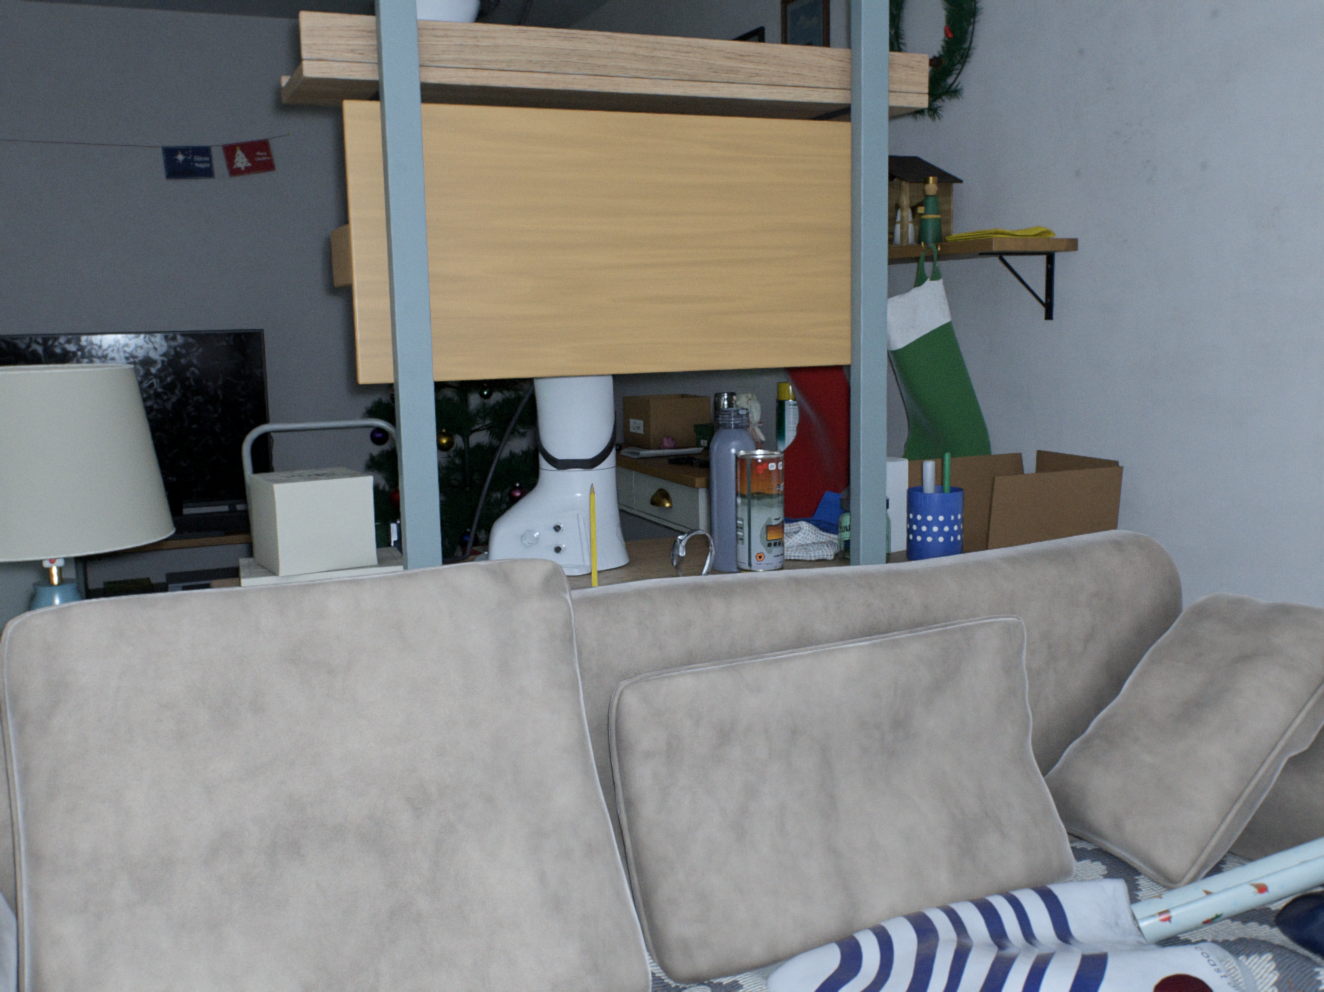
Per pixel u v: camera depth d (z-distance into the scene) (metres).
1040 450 2.285
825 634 1.501
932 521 1.801
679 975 1.259
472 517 3.803
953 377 2.259
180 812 1.079
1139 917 1.295
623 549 1.846
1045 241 2.175
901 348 2.244
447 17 1.728
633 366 1.570
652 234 1.558
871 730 1.387
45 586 1.431
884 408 1.684
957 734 1.435
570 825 1.189
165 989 1.006
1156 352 2.059
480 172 1.466
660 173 1.552
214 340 4.068
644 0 3.835
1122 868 1.469
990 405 2.461
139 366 3.992
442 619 1.217
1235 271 1.903
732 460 1.753
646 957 1.173
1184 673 1.543
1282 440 1.849
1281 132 1.811
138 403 1.433
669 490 2.978
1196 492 2.004
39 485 1.327
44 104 3.990
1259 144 1.847
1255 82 1.845
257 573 1.531
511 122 1.473
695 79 1.554
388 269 1.436
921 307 2.252
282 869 1.104
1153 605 1.692
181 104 4.142
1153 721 1.518
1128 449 2.133
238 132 4.220
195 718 1.102
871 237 1.644
